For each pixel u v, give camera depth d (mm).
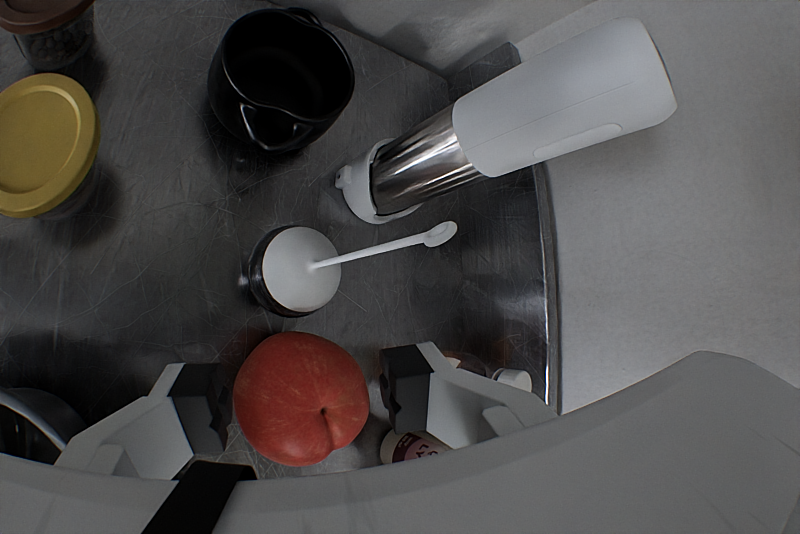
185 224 194
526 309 287
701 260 193
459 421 68
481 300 330
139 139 176
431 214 334
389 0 284
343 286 263
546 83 129
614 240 257
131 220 171
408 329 298
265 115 186
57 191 103
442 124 185
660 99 100
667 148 215
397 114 323
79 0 99
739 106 156
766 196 146
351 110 288
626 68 100
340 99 235
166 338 178
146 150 179
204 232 201
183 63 195
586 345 271
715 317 180
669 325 211
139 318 169
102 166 159
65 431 84
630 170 244
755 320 151
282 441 149
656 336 219
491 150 167
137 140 175
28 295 123
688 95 193
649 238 230
